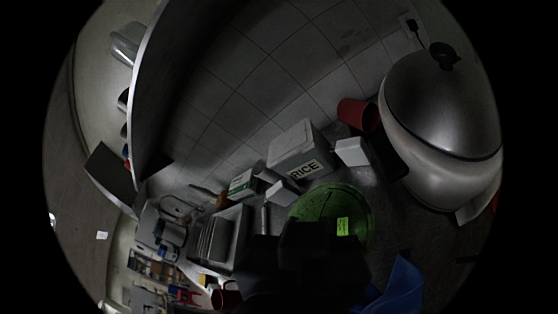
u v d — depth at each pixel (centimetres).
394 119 13.2
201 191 70.4
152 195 115.6
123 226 294.4
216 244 47.7
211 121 48.7
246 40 28.9
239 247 41.7
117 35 14.9
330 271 6.7
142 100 20.6
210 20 20.0
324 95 39.6
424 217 13.3
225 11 20.8
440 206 8.9
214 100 42.6
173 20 10.9
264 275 7.1
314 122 47.0
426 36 13.2
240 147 57.5
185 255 84.0
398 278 10.6
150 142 42.0
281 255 7.4
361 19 20.1
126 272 193.0
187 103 43.0
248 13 23.0
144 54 11.6
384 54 25.8
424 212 13.8
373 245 18.7
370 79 33.0
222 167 67.8
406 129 10.7
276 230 39.3
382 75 30.9
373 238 19.5
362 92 36.7
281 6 21.4
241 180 61.0
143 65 13.4
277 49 30.8
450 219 8.2
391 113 13.2
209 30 24.2
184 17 12.4
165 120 46.7
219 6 16.9
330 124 46.7
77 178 59.8
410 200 17.3
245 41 29.2
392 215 19.0
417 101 8.9
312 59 32.0
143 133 31.0
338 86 36.8
